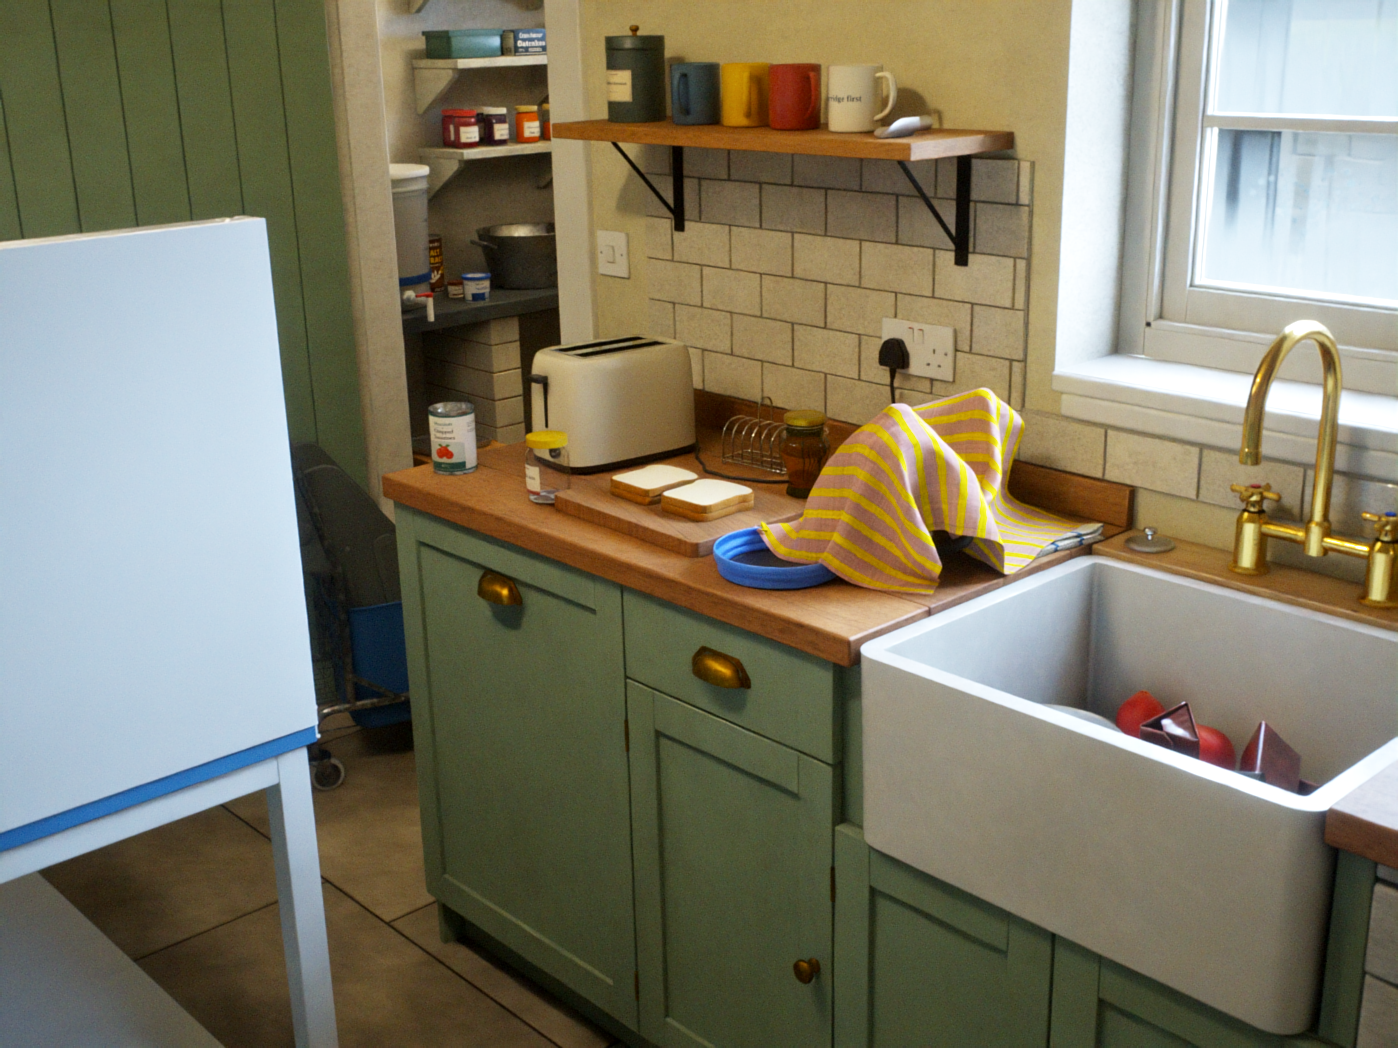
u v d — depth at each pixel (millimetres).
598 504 2417
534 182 5029
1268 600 2064
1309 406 2125
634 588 2242
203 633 1836
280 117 3602
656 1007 2462
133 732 1803
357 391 3875
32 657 1705
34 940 2596
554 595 2431
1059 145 2281
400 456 4051
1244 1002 1634
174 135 3469
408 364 4859
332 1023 2102
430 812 2859
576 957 2619
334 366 3823
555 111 3072
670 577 2176
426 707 2783
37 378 1646
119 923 3074
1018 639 2135
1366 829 1490
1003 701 1787
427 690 2769
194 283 1739
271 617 1892
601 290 3120
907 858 1954
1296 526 2087
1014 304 2395
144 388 1726
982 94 2359
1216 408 2174
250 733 1906
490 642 2597
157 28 3396
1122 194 2393
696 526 2303
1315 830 1540
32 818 1744
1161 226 2379
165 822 1873
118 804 1816
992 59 2332
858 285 2609
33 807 1742
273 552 1875
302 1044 2101
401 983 2861
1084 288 2378
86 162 3371
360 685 3577
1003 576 2142
